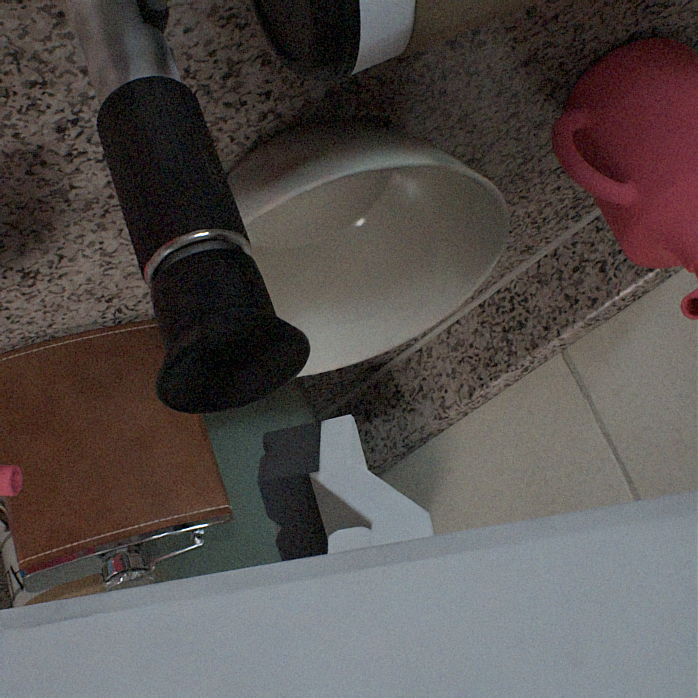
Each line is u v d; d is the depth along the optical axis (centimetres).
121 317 54.9
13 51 38.8
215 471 51.5
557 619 11.5
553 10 45.9
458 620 11.8
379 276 54.2
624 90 47.2
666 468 57.6
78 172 45.0
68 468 50.6
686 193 45.0
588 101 48.4
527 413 63.4
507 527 13.1
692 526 12.2
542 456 62.4
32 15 37.7
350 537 14.8
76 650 12.8
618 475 59.3
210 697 11.7
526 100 50.5
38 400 52.2
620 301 59.7
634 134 46.5
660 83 46.7
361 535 14.7
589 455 60.5
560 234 61.8
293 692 11.5
